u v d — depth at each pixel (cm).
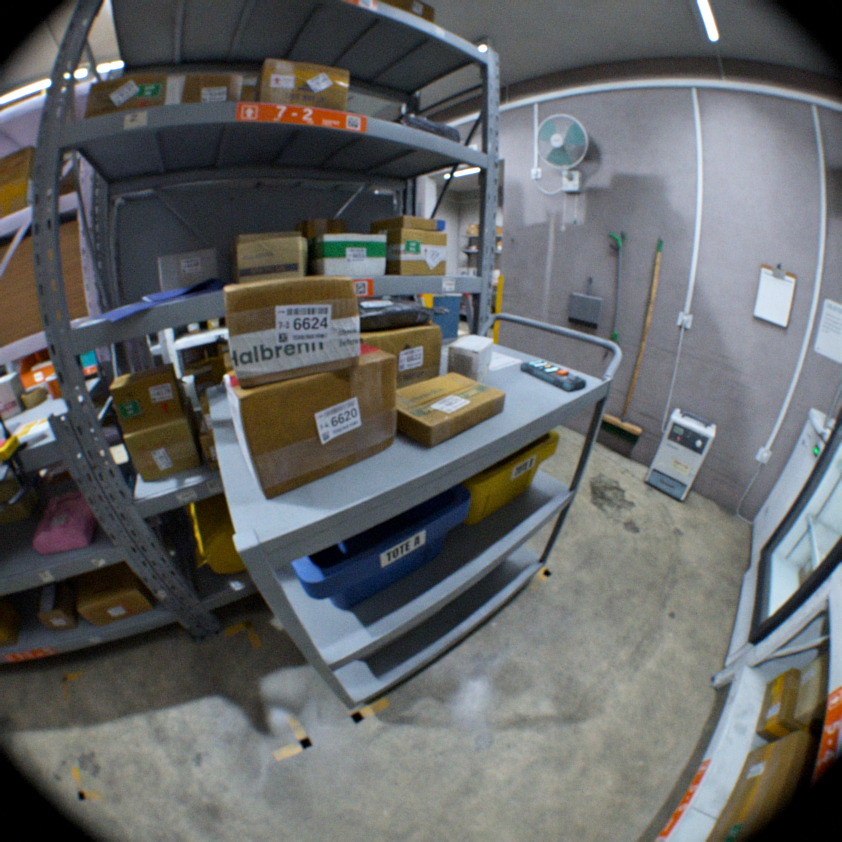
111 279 64.3
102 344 42.7
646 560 117.3
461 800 41.1
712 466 145.8
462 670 82.2
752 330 110.2
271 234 76.2
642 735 48.4
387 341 56.8
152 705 48.8
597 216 167.1
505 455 49.2
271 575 28.3
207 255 72.6
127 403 56.6
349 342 34.1
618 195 149.6
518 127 180.9
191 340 215.5
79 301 67.1
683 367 152.3
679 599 93.8
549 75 139.1
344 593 51.6
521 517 81.8
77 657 48.1
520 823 31.9
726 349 126.6
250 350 28.2
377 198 120.0
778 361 100.3
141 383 58.1
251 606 97.5
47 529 43.5
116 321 43.4
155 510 60.8
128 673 54.8
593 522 144.3
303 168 90.9
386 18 42.6
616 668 74.4
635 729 51.3
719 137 80.9
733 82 51.0
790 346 92.1
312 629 50.7
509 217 221.9
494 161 85.4
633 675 70.0
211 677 67.0
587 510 152.8
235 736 50.9
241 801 31.3
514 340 257.1
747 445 124.3
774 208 74.8
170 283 68.6
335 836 28.1
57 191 23.9
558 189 180.7
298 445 34.6
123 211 61.7
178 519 111.1
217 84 36.2
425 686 77.0
